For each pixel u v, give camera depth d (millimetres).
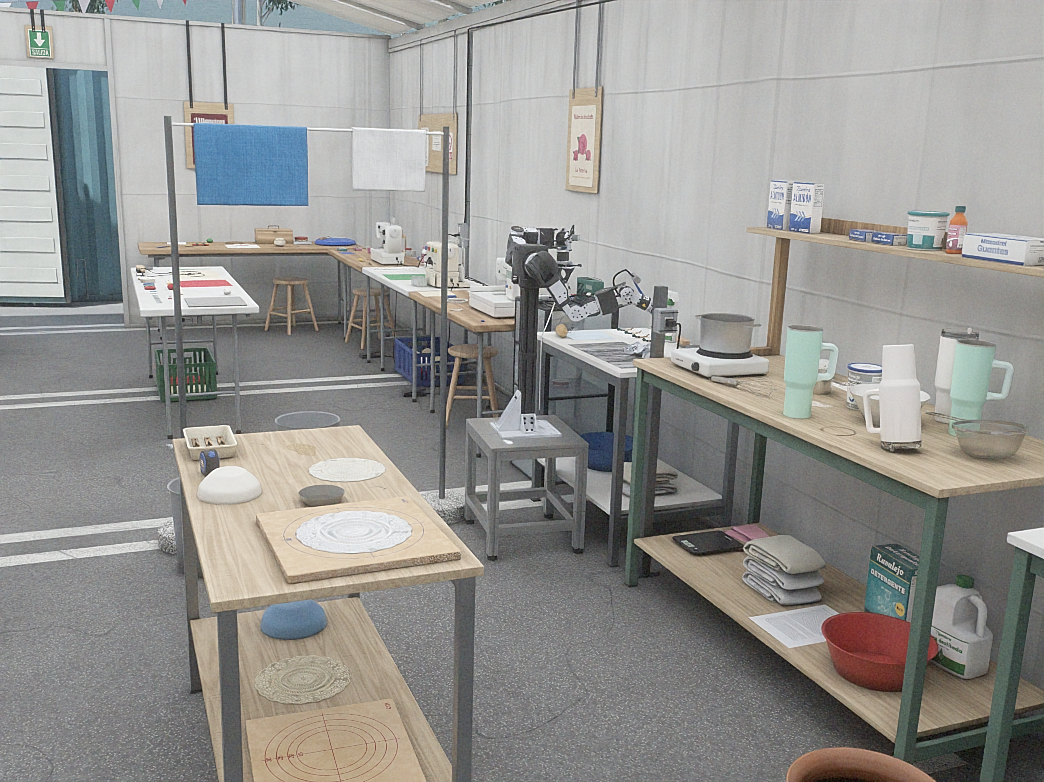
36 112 9122
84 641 3329
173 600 3639
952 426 2624
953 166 3120
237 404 5656
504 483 5000
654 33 4724
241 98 8626
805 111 3753
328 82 8863
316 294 9254
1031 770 2789
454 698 2178
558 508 4356
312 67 8785
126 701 2986
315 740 2368
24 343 7929
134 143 8398
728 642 3454
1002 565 3037
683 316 4639
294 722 2439
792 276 3886
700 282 4480
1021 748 2891
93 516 4411
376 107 9069
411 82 8408
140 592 3695
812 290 3776
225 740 1976
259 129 3874
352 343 8330
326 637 2900
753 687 3170
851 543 3658
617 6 5037
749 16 4032
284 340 8366
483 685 3131
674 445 4785
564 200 5756
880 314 3446
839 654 2806
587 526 4469
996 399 2757
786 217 3591
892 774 2174
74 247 9812
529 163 6201
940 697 2761
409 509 2340
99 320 8994
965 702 2740
